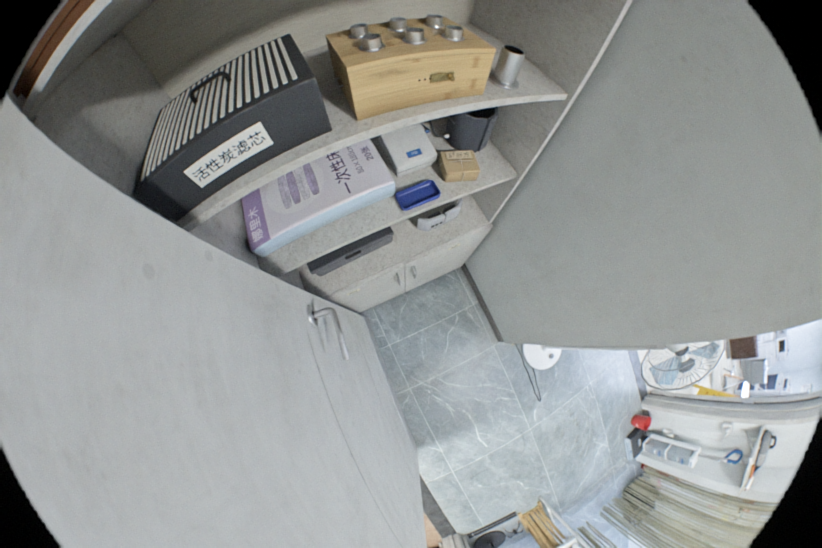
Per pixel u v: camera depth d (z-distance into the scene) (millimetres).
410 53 212
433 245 892
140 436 68
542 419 1307
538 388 1361
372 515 312
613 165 349
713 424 491
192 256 189
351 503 279
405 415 1342
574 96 321
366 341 1094
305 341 425
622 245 408
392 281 1039
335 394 461
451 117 555
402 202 589
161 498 54
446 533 1083
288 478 192
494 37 383
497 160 630
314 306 553
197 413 129
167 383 113
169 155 181
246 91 197
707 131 123
